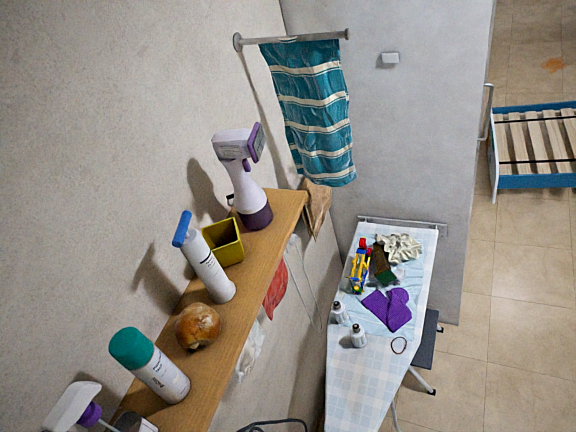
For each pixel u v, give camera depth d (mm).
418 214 1811
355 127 1576
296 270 1690
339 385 1405
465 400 2118
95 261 773
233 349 882
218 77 1065
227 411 1285
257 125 920
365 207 1890
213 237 1044
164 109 898
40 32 641
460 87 1330
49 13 651
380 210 1872
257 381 1458
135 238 857
